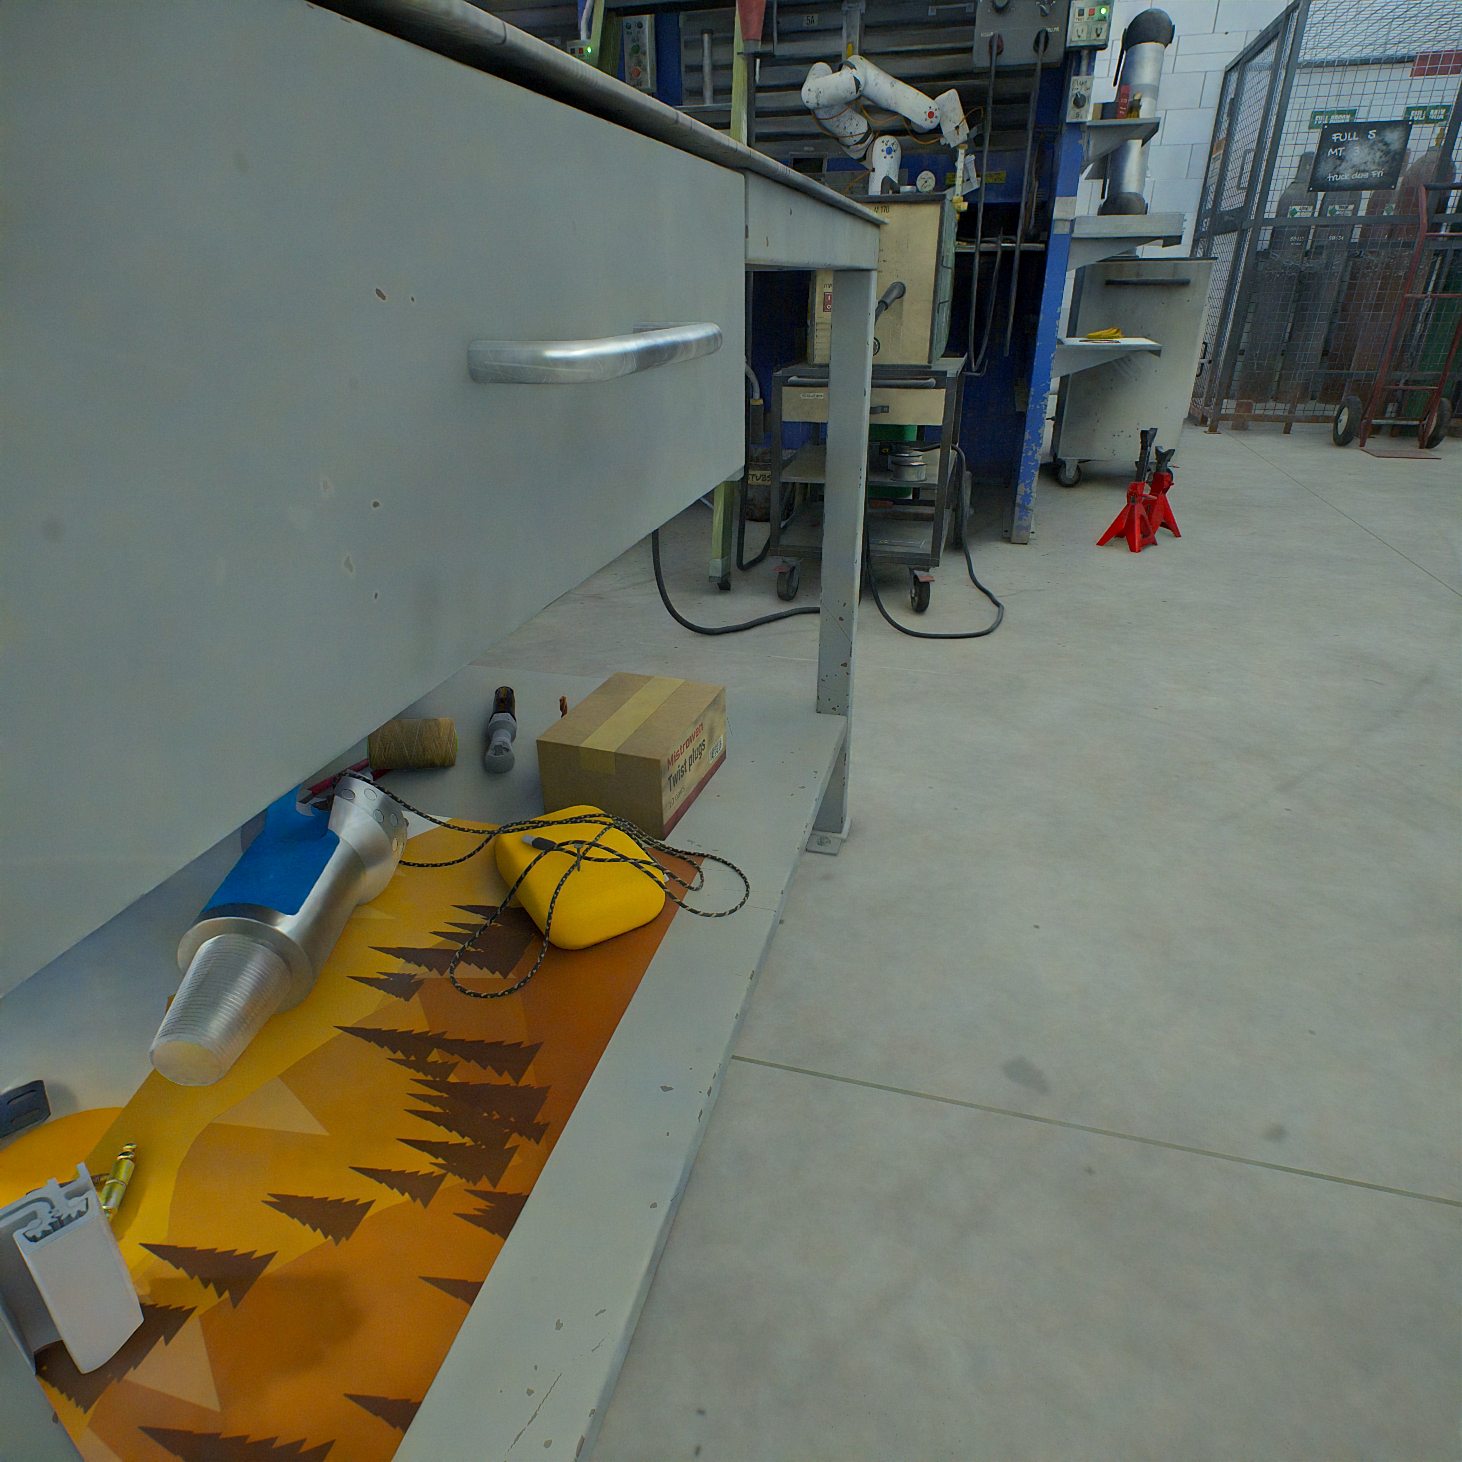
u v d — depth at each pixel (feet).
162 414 0.574
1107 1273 2.709
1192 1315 2.598
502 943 2.976
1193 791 5.245
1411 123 14.701
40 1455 0.586
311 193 0.676
